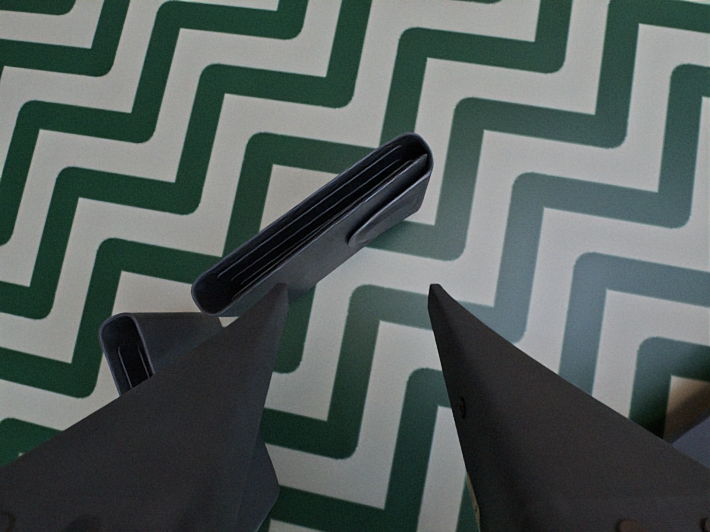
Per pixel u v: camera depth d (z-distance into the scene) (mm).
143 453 72
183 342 204
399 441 241
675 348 234
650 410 232
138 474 67
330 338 251
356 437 244
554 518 61
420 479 238
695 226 240
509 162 252
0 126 284
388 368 246
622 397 234
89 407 259
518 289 244
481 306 245
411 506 237
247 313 126
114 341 181
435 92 260
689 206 241
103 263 267
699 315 235
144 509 62
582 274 242
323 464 244
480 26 262
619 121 249
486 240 249
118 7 286
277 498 239
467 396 97
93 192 273
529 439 76
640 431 78
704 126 245
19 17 292
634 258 241
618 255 242
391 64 265
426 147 180
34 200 276
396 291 250
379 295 251
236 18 277
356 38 268
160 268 264
